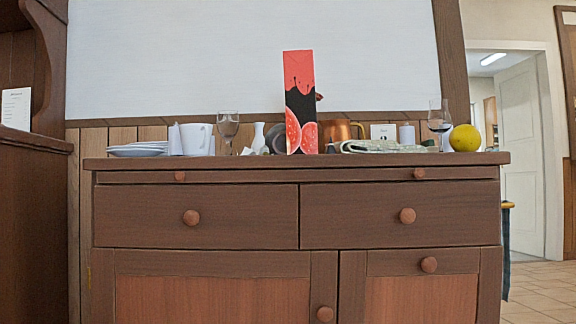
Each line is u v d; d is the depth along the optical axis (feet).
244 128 4.709
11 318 3.724
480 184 2.912
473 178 2.911
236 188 3.266
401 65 4.434
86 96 5.092
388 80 4.455
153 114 4.928
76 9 5.184
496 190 2.884
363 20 4.537
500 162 2.845
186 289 3.316
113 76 5.043
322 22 4.624
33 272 4.168
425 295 2.968
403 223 3.014
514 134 14.282
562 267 10.685
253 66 4.745
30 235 4.140
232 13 4.821
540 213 12.582
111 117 5.019
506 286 3.152
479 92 22.872
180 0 4.944
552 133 11.971
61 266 4.808
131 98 4.987
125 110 4.992
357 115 4.479
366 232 3.064
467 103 4.234
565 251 11.628
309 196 3.160
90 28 5.134
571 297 7.725
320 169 3.138
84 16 5.158
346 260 3.080
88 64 5.111
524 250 13.471
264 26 4.745
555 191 11.832
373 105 4.474
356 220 3.084
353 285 3.059
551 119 11.998
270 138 3.624
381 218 3.048
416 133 4.351
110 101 5.033
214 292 3.274
